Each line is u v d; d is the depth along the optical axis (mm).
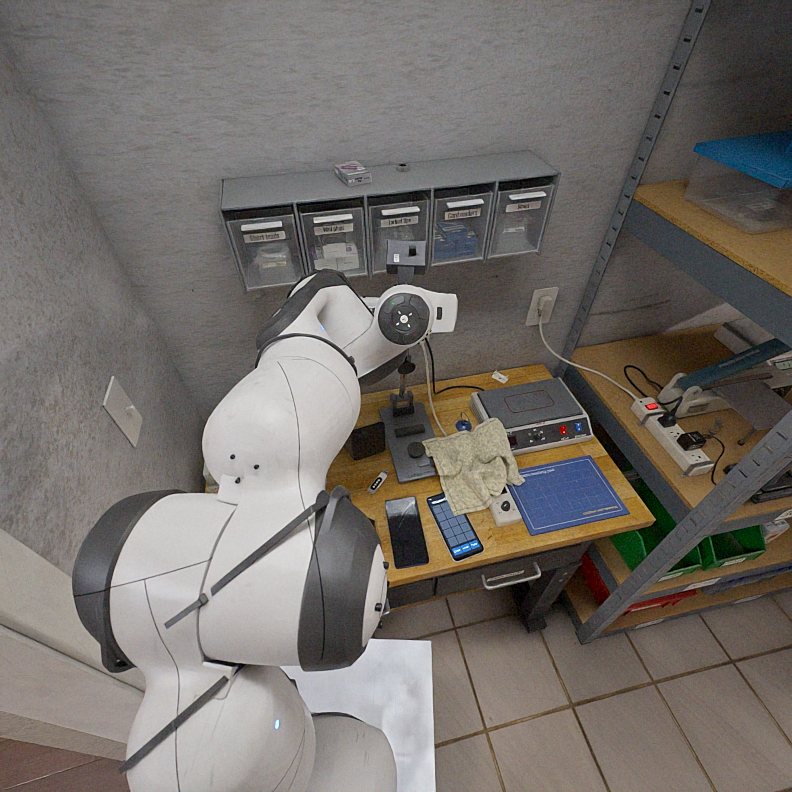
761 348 1069
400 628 1632
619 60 827
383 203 901
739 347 1294
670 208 916
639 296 1271
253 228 737
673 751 1391
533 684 1509
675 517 1026
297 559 281
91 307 725
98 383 702
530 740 1407
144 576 280
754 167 786
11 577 446
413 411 1201
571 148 920
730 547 1361
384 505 1029
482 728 1428
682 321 1393
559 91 839
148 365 911
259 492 313
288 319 452
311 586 271
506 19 743
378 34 717
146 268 895
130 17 645
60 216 686
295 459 316
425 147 851
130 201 805
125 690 640
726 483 874
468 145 867
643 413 1128
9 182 582
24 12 622
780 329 729
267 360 416
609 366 1294
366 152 834
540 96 837
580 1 751
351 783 443
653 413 1116
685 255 877
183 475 998
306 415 329
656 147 963
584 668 1540
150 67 685
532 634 1614
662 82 867
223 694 283
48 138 698
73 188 743
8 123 607
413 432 1147
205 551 281
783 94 949
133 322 876
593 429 1695
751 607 1678
